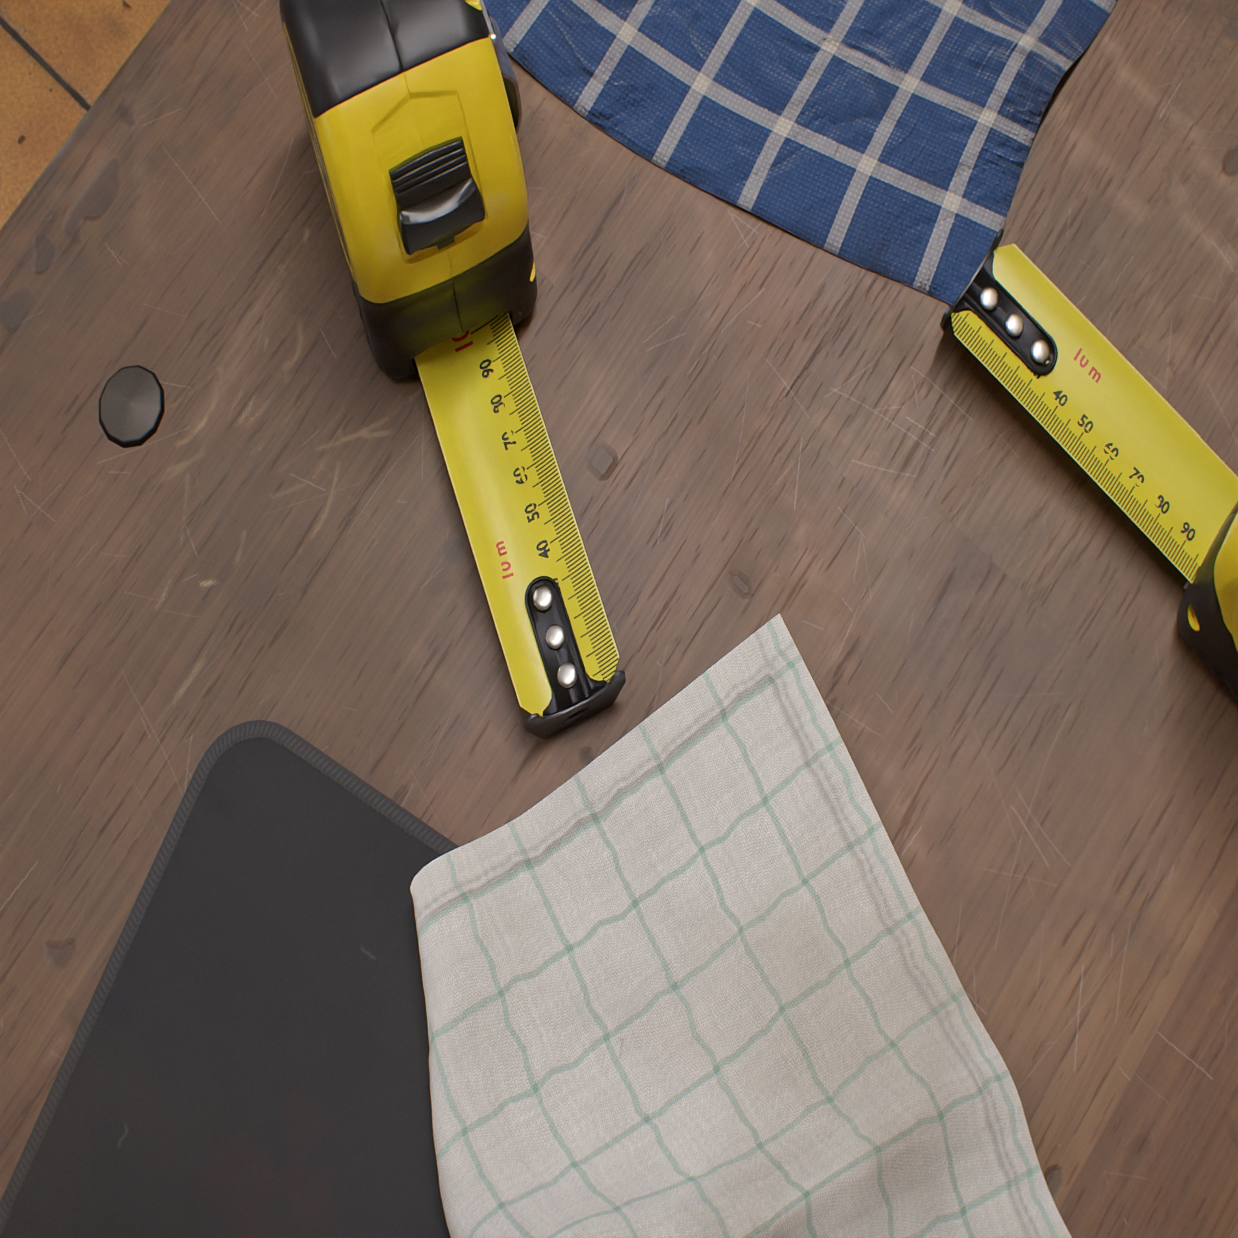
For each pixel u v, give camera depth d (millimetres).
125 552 638
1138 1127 590
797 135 670
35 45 1716
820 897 603
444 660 628
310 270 661
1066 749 618
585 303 657
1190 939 603
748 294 657
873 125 671
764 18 681
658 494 640
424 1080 592
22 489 644
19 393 652
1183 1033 596
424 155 583
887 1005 594
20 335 657
